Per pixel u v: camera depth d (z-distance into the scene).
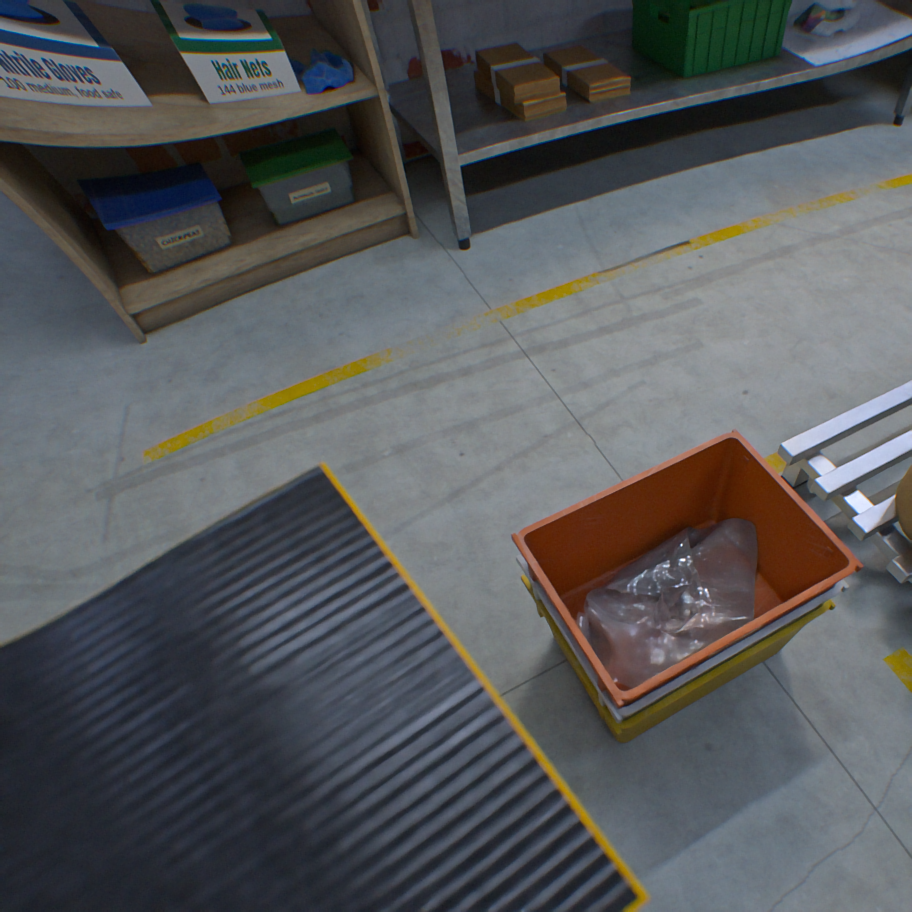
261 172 1.580
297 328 1.617
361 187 1.788
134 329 1.567
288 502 0.557
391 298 1.673
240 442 1.425
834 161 2.063
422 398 1.491
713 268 1.740
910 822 1.028
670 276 1.721
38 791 0.431
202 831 0.419
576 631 0.843
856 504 1.221
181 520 1.319
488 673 1.153
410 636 0.493
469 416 1.464
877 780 1.062
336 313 1.645
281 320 1.635
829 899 0.972
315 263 1.746
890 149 2.126
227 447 1.418
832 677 1.153
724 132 2.149
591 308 1.653
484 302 1.664
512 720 0.462
